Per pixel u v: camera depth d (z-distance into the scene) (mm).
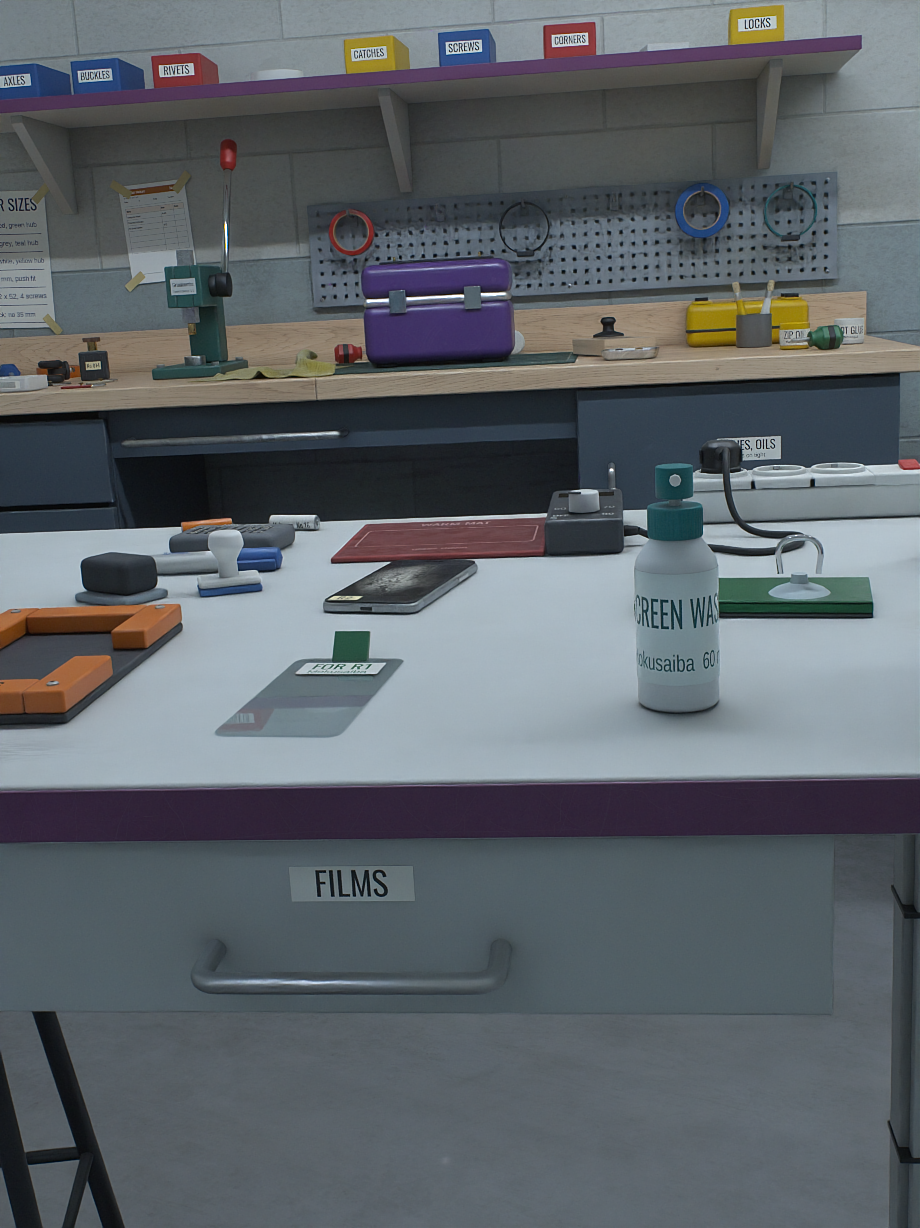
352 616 960
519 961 658
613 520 1122
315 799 635
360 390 2449
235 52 2936
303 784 636
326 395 2458
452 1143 1722
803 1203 1574
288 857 658
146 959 679
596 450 2443
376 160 2956
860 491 1219
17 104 2721
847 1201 1573
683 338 2951
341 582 1077
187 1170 1698
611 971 654
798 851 630
